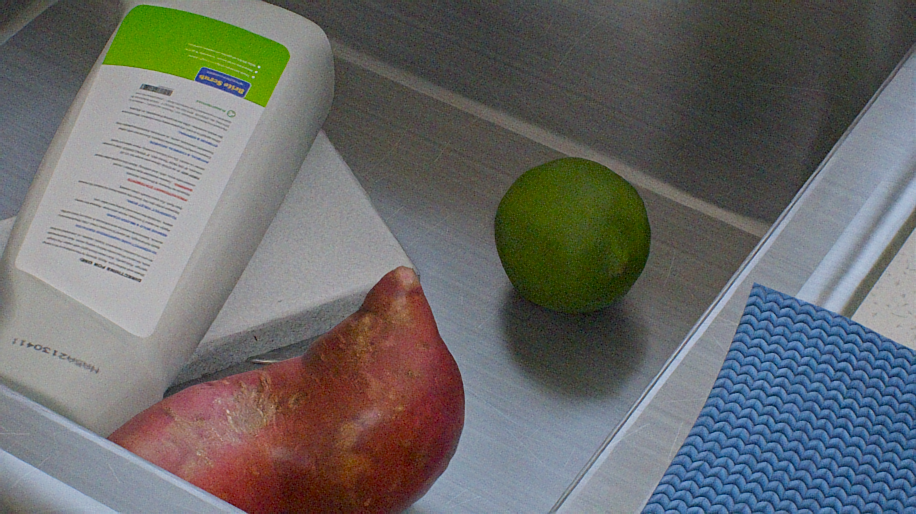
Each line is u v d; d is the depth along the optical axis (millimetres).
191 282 871
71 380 830
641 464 668
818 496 662
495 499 880
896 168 762
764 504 658
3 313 856
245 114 921
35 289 855
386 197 1000
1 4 1069
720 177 990
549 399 918
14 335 841
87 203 886
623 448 673
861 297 721
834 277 723
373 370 825
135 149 904
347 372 826
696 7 946
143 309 857
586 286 912
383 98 1048
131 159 901
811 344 701
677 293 962
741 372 692
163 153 903
